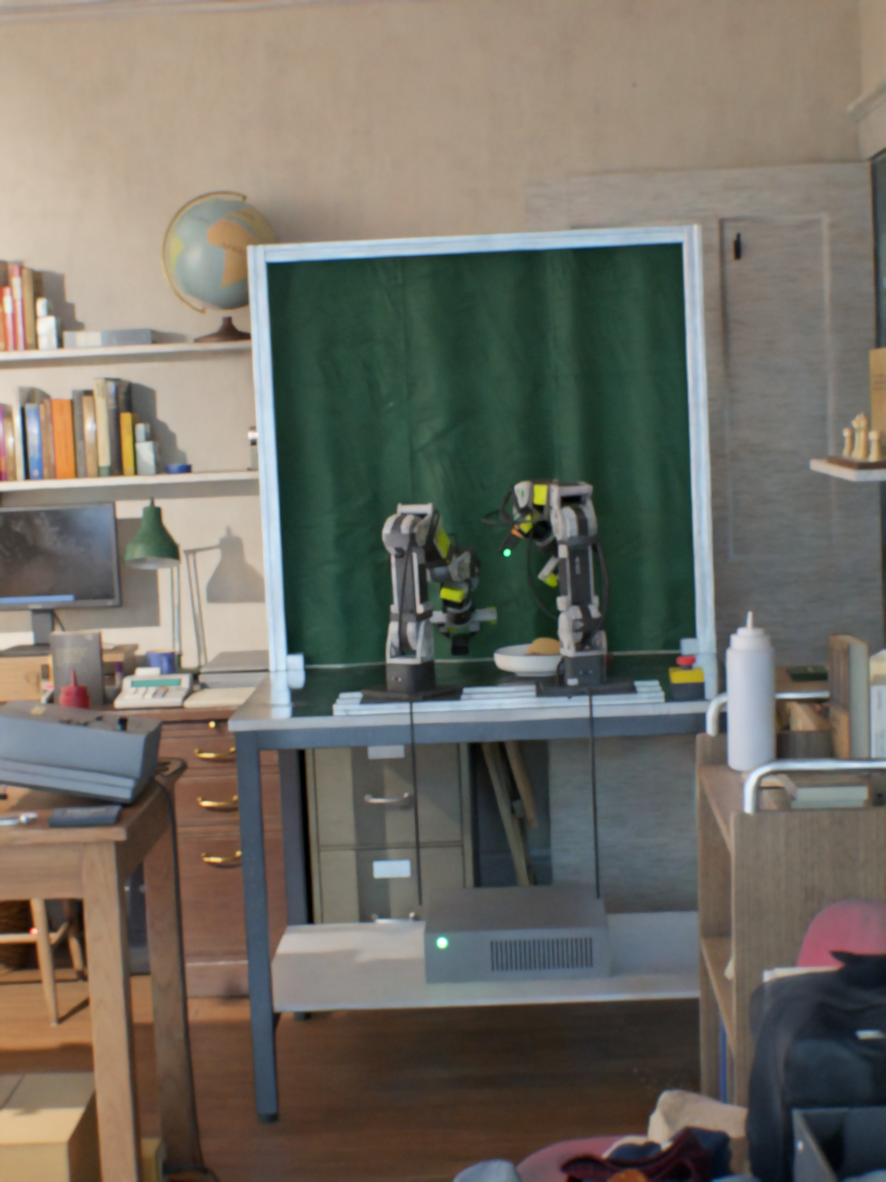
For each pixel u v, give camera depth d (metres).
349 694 4.392
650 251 4.896
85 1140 3.653
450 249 4.857
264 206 5.777
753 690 3.594
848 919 2.730
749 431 5.585
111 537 5.643
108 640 5.910
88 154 5.780
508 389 4.941
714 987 3.445
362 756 5.242
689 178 5.521
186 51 5.744
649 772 5.694
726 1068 3.622
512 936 4.453
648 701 4.218
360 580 4.995
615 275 4.914
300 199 5.771
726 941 3.685
